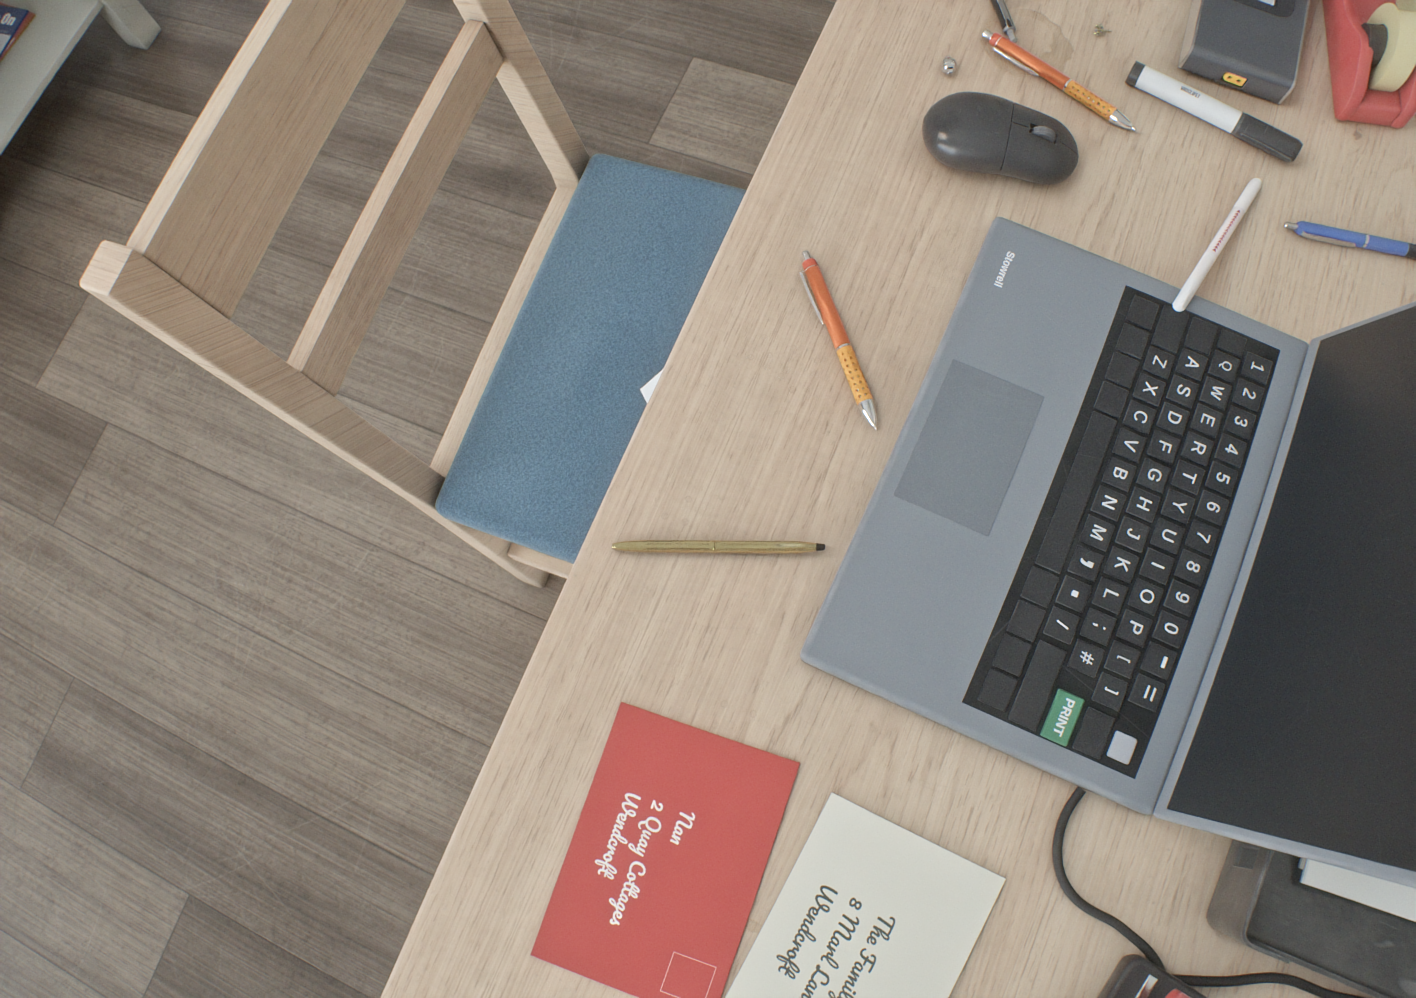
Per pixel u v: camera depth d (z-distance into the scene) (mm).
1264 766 466
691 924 552
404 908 1270
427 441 1458
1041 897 540
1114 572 571
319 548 1426
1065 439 599
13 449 1527
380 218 770
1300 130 663
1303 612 493
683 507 625
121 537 1462
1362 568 466
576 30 1654
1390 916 512
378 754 1333
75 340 1575
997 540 585
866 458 623
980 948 535
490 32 829
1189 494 581
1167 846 540
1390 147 653
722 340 655
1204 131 669
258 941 1272
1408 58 613
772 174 688
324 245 1575
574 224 1009
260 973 1259
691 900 555
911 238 664
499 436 950
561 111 966
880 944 539
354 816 1311
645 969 546
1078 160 671
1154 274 641
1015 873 545
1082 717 551
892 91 699
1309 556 509
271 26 607
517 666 1351
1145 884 536
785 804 566
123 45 1760
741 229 677
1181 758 530
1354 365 544
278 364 701
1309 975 511
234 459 1481
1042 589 573
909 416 613
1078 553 577
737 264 670
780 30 1614
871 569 587
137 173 1663
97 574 1449
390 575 1404
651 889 559
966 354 620
